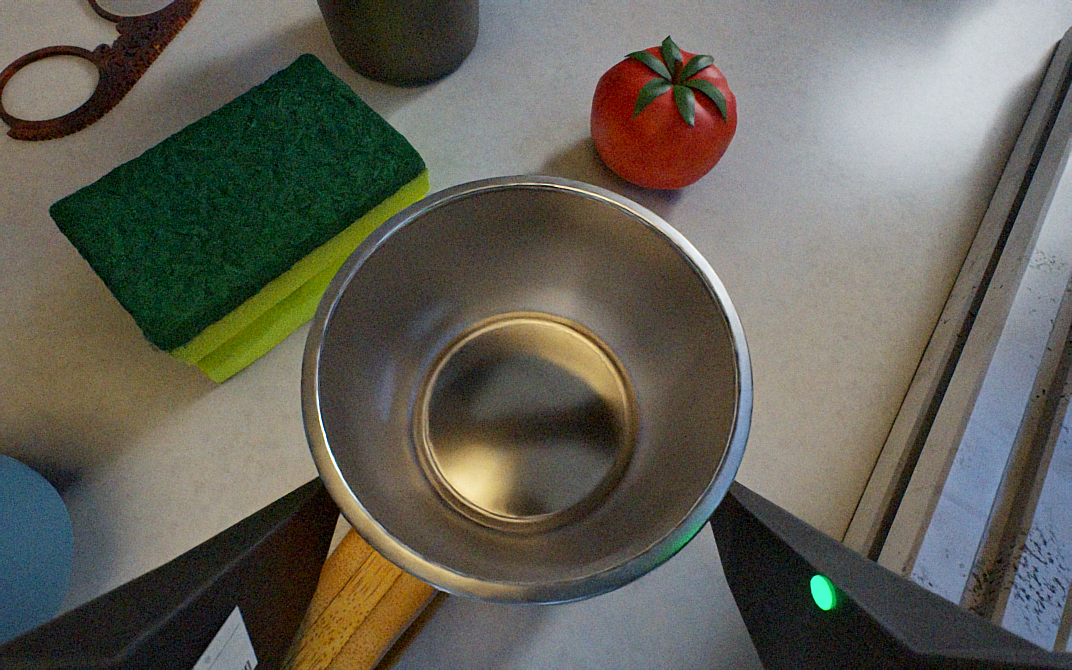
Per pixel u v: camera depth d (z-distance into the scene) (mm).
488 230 136
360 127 192
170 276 167
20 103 241
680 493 116
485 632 174
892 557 158
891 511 179
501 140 248
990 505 157
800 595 89
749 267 230
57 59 252
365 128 192
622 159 217
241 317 179
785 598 93
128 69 249
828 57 280
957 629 71
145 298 163
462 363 153
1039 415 176
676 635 177
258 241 174
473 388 150
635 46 275
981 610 152
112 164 232
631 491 141
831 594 81
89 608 73
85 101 244
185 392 198
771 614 97
